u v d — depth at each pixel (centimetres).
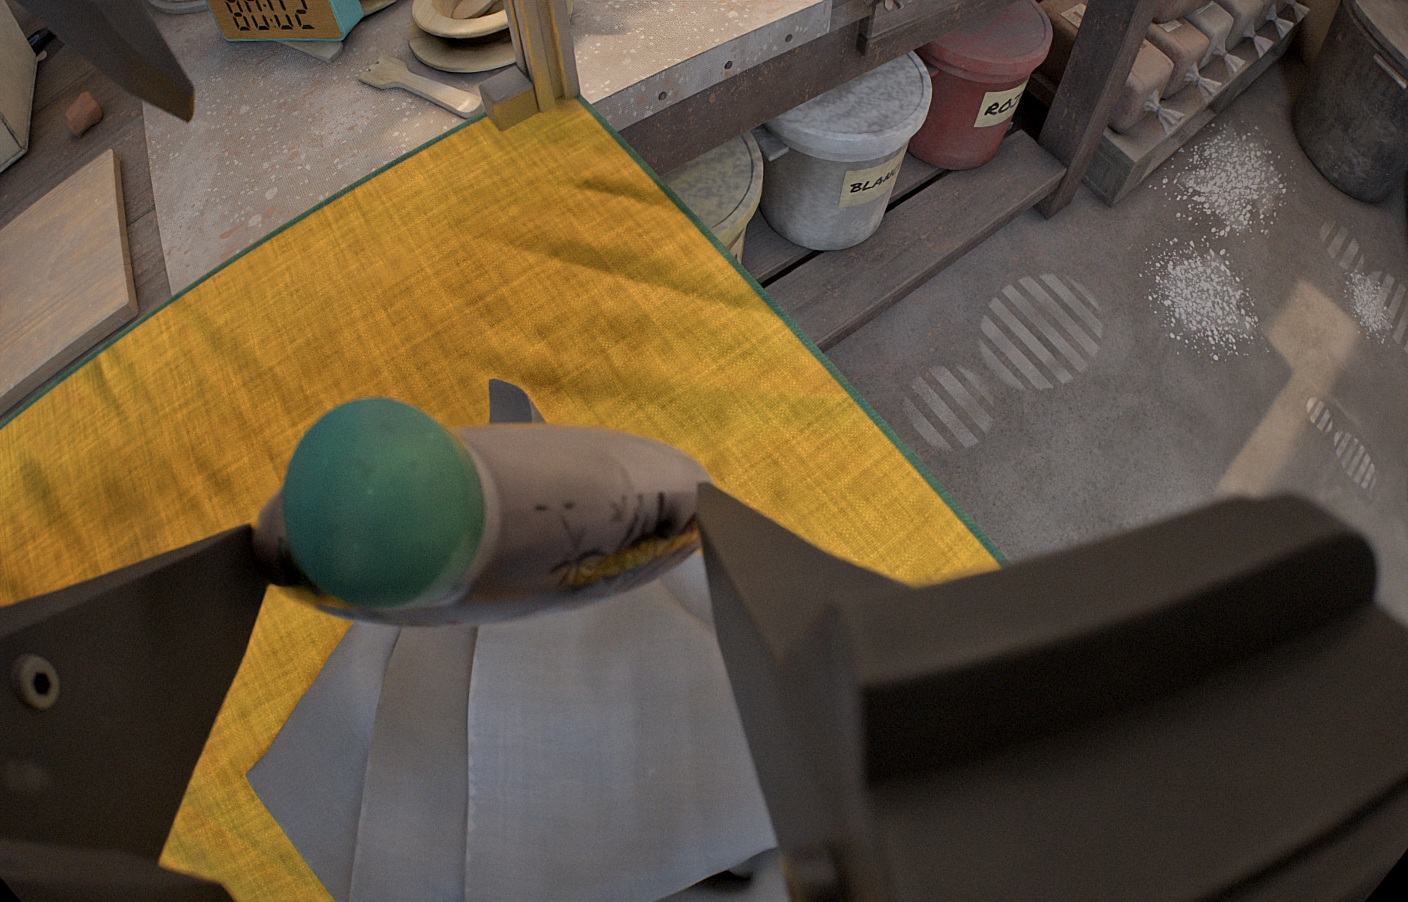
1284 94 172.7
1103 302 136.1
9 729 5.1
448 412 25.9
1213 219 147.2
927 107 104.0
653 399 26.0
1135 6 103.1
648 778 17.3
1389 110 127.2
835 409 25.7
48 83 62.3
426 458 7.8
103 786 6.1
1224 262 140.8
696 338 27.3
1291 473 114.1
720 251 29.3
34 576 21.6
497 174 31.7
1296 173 155.7
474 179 31.6
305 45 58.7
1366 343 128.1
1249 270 139.5
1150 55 133.8
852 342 133.1
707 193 96.1
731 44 57.5
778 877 15.6
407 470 7.7
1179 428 121.1
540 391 26.3
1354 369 124.9
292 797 18.2
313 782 18.5
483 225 30.2
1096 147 135.4
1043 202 145.0
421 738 18.2
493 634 19.9
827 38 66.7
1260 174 155.1
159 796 7.0
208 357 27.1
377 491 7.5
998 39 113.2
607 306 28.1
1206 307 134.8
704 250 29.3
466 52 55.6
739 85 64.4
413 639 19.8
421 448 7.9
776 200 120.1
